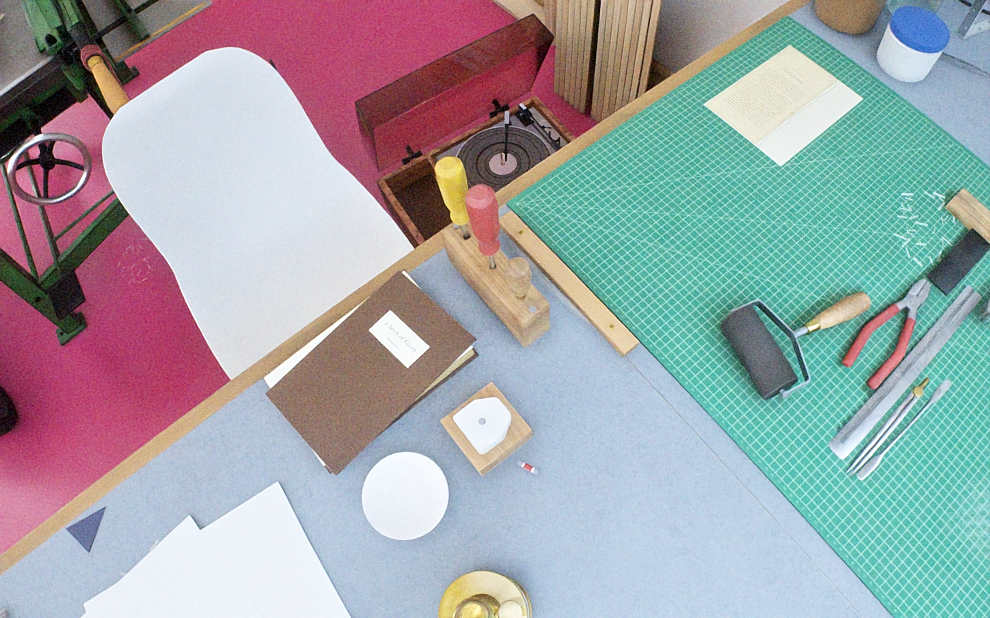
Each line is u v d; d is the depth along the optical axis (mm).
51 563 694
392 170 1996
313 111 2149
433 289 805
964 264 732
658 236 802
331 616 643
